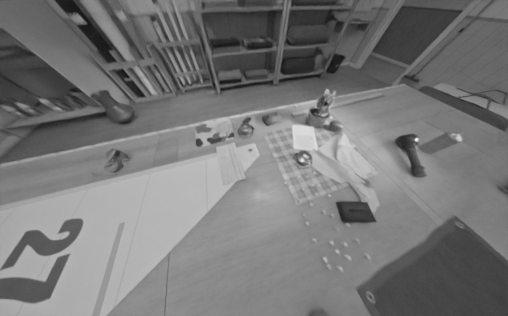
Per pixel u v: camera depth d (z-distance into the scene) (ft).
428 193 1.735
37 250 1.346
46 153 4.605
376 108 3.018
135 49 5.286
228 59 7.157
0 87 4.806
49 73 5.293
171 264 1.294
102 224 1.513
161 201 1.688
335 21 6.102
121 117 5.168
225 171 1.946
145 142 2.358
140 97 6.756
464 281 1.184
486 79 4.767
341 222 1.531
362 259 1.310
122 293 1.154
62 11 4.211
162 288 1.183
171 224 1.523
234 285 1.200
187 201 1.695
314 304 1.118
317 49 8.077
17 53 3.716
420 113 2.901
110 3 4.046
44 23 3.789
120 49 4.954
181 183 1.853
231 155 2.138
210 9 4.336
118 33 4.674
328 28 6.171
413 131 2.521
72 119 5.881
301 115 2.818
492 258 1.285
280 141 2.355
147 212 1.604
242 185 1.839
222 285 1.200
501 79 4.493
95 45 4.679
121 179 1.887
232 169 1.967
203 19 5.504
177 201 1.693
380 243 1.392
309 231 1.478
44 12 3.847
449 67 5.515
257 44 5.839
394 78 8.560
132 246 1.382
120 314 1.077
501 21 4.242
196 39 5.484
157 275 1.239
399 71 9.353
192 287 1.189
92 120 5.817
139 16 4.863
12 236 1.424
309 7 5.097
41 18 3.741
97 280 1.208
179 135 2.474
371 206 1.587
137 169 1.999
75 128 5.476
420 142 2.334
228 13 5.587
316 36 6.158
